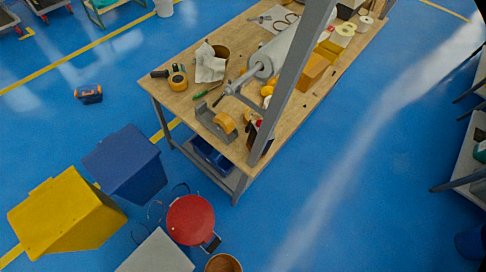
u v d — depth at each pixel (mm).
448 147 2074
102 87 2427
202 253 1594
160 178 1652
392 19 3179
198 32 2962
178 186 1854
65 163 1950
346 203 1791
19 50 2737
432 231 1683
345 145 2075
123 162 1283
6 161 1954
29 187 1833
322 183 1878
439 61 2714
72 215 1125
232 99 1190
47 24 2995
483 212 1755
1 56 2675
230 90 675
